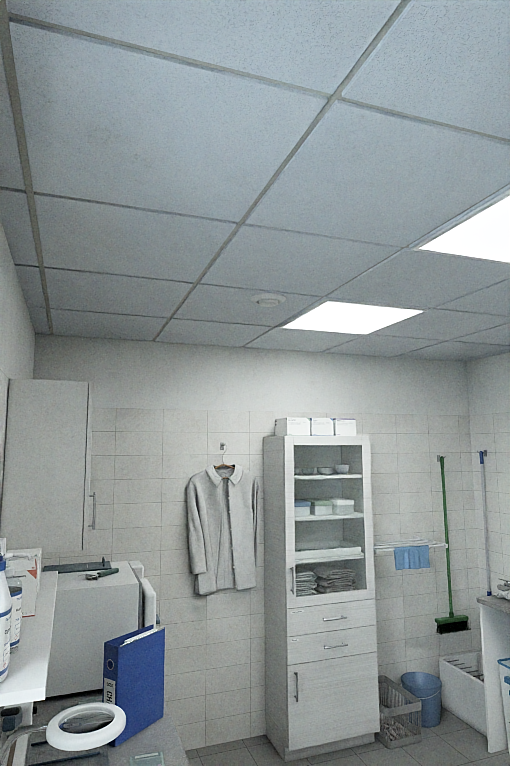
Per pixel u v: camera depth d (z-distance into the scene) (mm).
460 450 4121
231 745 3191
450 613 3821
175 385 3417
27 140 1193
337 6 836
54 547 1879
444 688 3633
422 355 3964
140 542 3206
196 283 2252
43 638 1184
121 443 3244
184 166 1306
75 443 1950
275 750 3135
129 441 3262
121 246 1817
